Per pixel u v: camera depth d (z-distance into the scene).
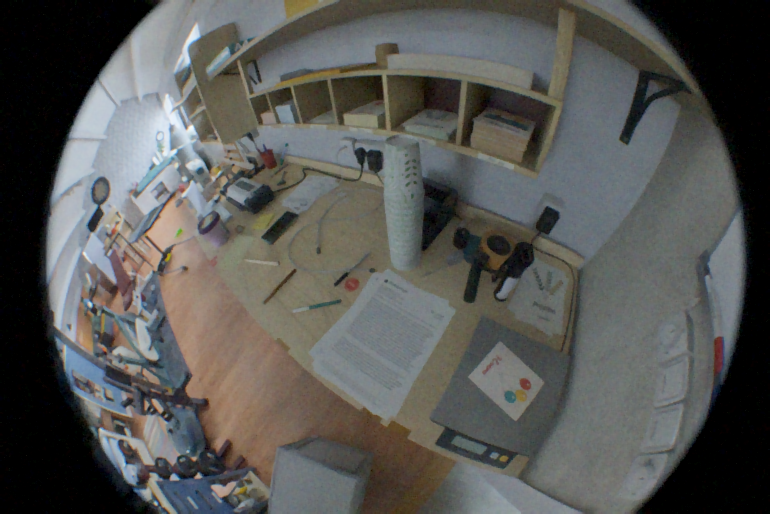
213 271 1.705
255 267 0.589
